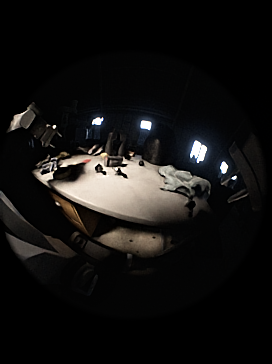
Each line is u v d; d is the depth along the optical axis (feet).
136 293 0.681
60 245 0.388
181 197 1.024
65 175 0.857
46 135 0.527
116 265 1.209
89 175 1.056
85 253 1.280
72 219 1.612
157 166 2.286
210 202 1.598
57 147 3.664
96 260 1.235
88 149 2.229
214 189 1.481
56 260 0.169
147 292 0.700
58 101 3.008
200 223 0.608
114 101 4.869
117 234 2.584
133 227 2.990
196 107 3.141
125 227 2.925
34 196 2.298
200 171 5.467
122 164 1.752
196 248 1.046
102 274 0.946
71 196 0.653
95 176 1.065
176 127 6.670
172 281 0.951
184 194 1.122
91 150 2.039
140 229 2.953
